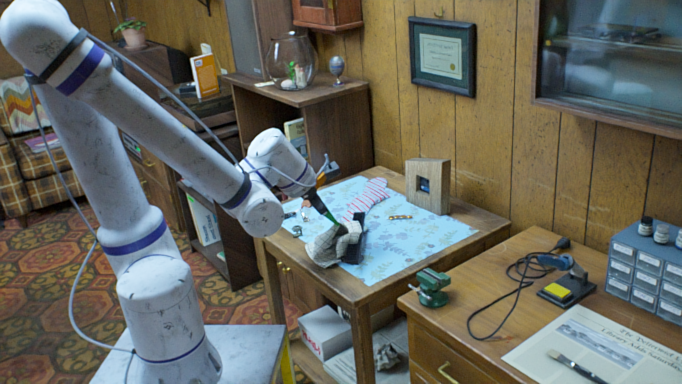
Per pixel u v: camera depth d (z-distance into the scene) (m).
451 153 1.920
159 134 1.164
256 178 1.420
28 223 3.768
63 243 3.473
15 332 2.699
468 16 1.675
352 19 2.047
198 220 3.106
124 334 1.539
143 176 3.494
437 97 1.890
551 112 1.546
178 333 1.245
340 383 1.927
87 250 3.369
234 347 1.455
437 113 1.914
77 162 1.248
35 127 3.959
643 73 1.296
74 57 1.040
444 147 1.939
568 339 1.237
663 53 1.155
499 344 1.246
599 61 1.374
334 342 2.013
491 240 1.773
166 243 1.394
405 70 1.977
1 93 3.810
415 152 2.074
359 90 2.127
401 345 2.014
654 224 1.356
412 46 1.890
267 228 1.318
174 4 3.535
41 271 3.193
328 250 1.670
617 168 1.438
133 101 1.126
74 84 1.057
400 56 1.975
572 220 1.602
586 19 1.367
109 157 1.263
